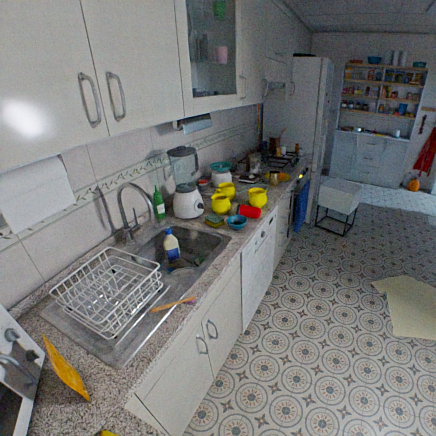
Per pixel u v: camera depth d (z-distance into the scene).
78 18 0.481
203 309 1.021
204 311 1.034
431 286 2.119
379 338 1.711
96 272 1.000
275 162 2.093
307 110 2.301
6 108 0.416
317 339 1.743
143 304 0.832
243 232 1.245
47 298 0.870
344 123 4.252
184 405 1.052
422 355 1.560
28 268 0.805
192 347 1.002
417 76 3.279
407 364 1.517
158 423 0.858
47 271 0.881
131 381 0.623
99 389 0.596
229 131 2.000
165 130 1.321
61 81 0.499
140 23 0.636
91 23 0.512
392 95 3.458
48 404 0.549
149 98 0.770
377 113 3.685
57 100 0.506
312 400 1.376
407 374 1.458
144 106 0.762
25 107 0.448
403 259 2.483
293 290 2.165
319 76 2.076
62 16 0.449
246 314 1.630
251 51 1.321
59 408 0.544
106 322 0.793
